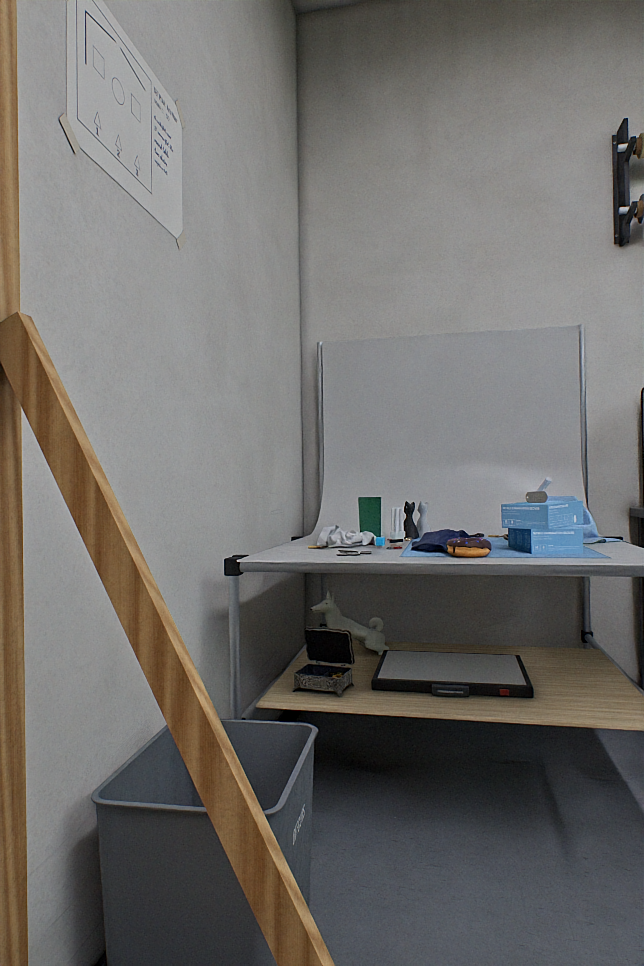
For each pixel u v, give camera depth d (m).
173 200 1.322
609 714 1.380
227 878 0.849
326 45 2.448
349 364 2.326
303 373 2.461
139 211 1.177
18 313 0.668
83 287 0.991
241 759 1.168
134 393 1.146
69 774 0.932
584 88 2.248
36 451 0.871
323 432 2.378
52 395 0.659
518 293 2.292
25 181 0.858
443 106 2.352
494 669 1.637
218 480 1.555
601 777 1.756
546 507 1.366
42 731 0.873
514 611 2.289
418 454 2.271
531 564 1.258
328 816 1.571
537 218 2.279
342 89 2.434
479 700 1.484
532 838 1.458
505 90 2.305
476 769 1.819
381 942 1.132
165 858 0.864
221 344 1.592
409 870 1.344
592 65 2.242
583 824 1.514
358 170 2.419
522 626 2.283
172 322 1.310
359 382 2.318
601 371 2.231
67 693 0.931
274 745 1.158
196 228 1.446
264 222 1.991
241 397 1.739
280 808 0.851
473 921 1.183
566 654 1.876
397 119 2.388
